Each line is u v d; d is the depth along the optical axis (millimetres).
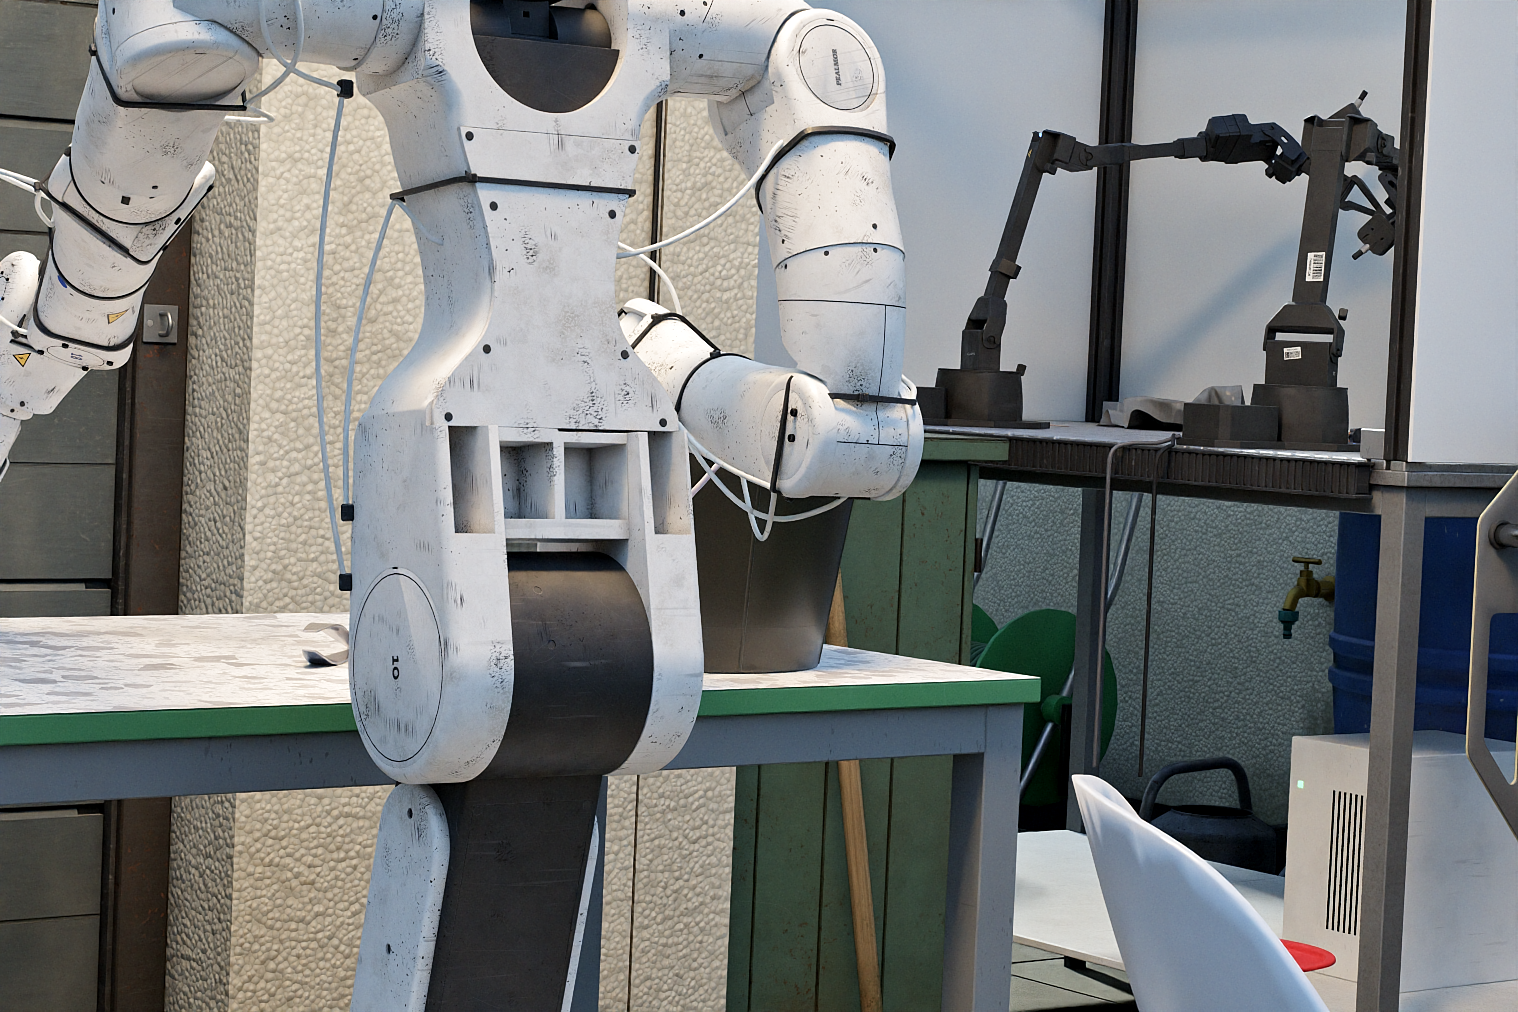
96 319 2627
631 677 2238
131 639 2900
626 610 2248
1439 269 3955
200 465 3569
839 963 4160
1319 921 4394
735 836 4050
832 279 2325
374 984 2319
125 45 2163
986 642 6676
